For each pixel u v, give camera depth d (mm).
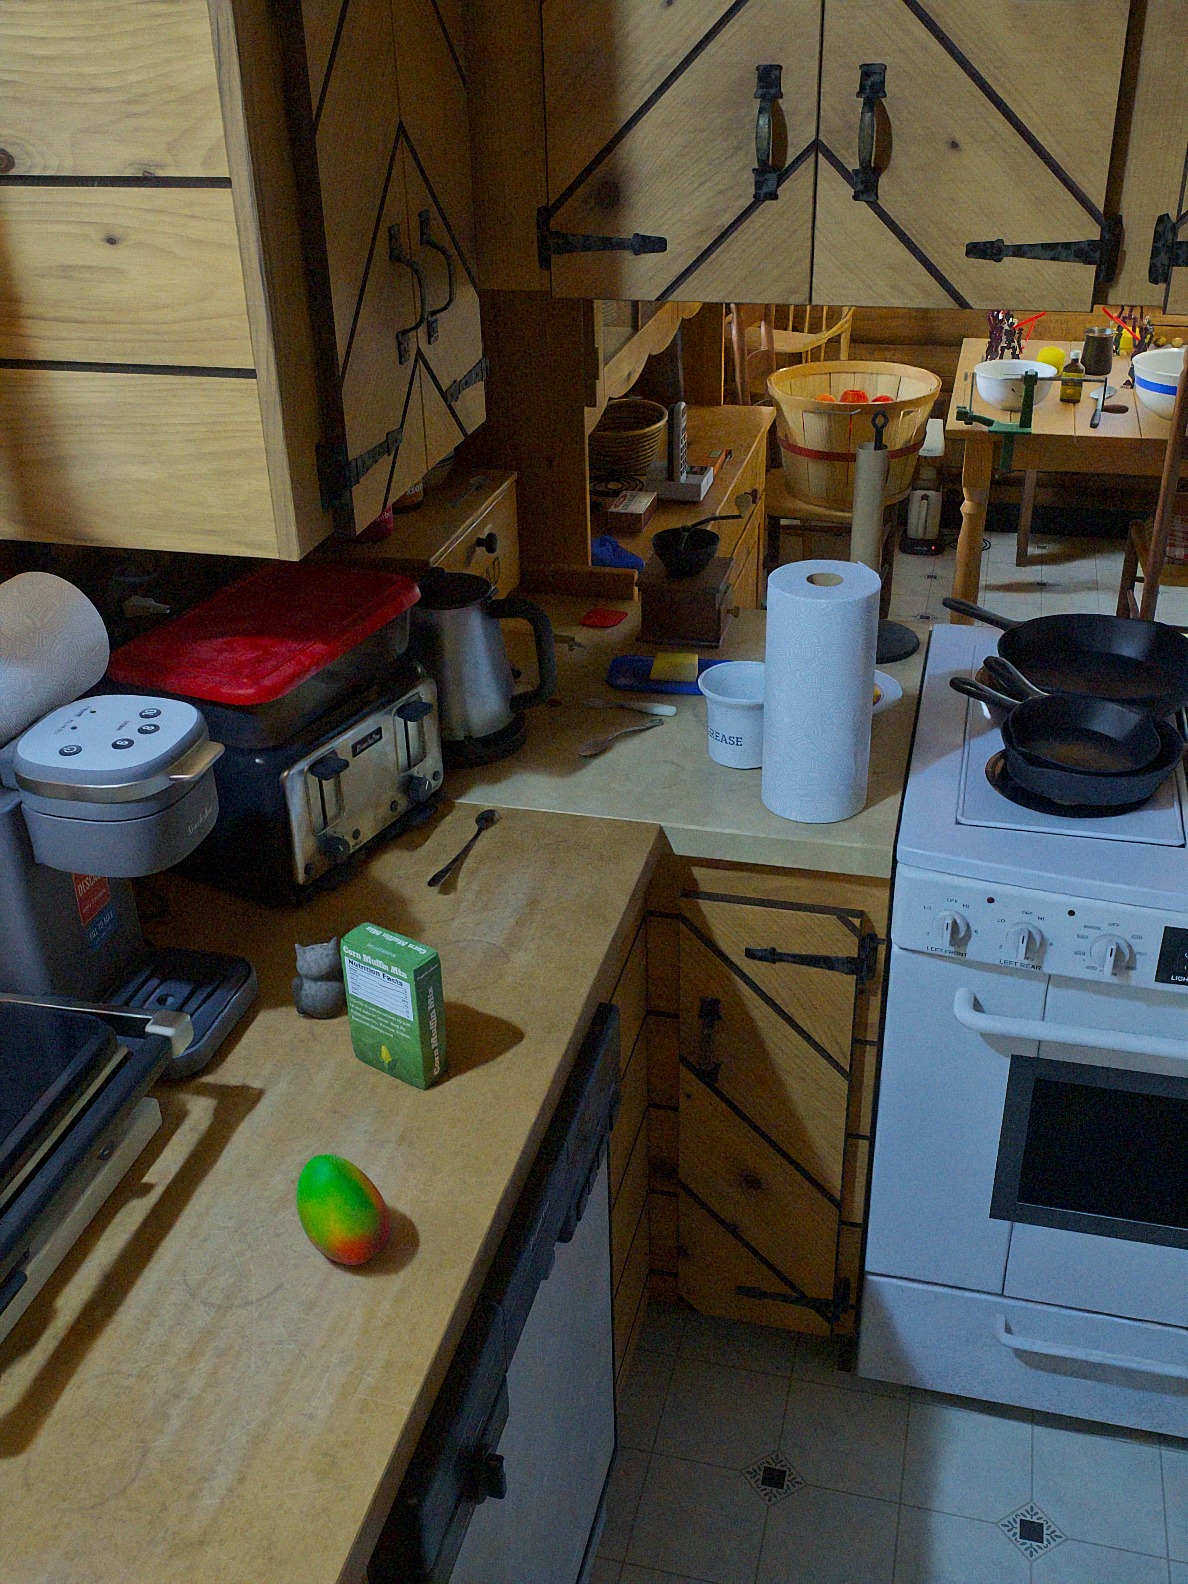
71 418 1407
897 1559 1965
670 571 2245
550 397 2403
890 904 1850
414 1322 1164
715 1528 2010
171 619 1682
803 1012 1883
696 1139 2025
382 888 1696
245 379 1344
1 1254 1077
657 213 1693
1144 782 1710
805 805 1781
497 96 1699
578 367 2369
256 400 1351
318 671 1589
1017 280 1632
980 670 2095
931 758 1892
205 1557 1000
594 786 1884
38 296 1356
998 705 1869
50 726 1340
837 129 1607
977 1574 1944
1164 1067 1763
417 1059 1380
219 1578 987
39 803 1296
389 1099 1388
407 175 1514
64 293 1349
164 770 1290
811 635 1678
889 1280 2036
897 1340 2082
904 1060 1851
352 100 1373
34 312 1365
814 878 1814
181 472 1404
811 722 1728
